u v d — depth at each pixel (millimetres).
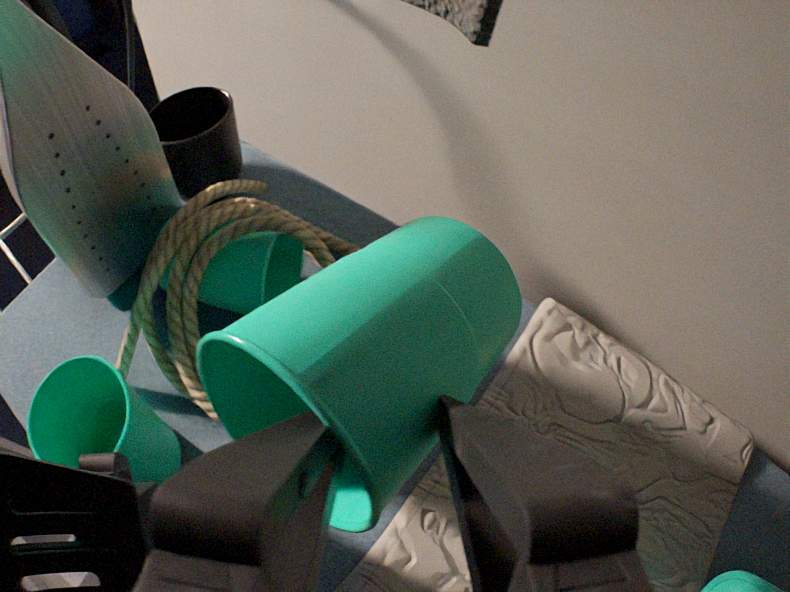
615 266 404
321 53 426
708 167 279
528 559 65
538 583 61
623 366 356
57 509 148
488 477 88
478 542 100
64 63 210
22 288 1380
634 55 258
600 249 402
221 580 61
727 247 310
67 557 134
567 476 76
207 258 316
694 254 337
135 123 282
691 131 270
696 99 251
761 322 329
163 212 354
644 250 370
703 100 248
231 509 67
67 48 206
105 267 326
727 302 343
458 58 347
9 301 1350
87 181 271
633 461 325
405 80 396
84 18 2316
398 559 287
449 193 472
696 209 309
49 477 137
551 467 81
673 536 293
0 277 1399
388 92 419
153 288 315
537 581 62
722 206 291
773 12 193
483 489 91
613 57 269
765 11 194
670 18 225
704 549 286
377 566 284
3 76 187
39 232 255
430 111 407
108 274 333
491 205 449
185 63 570
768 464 322
